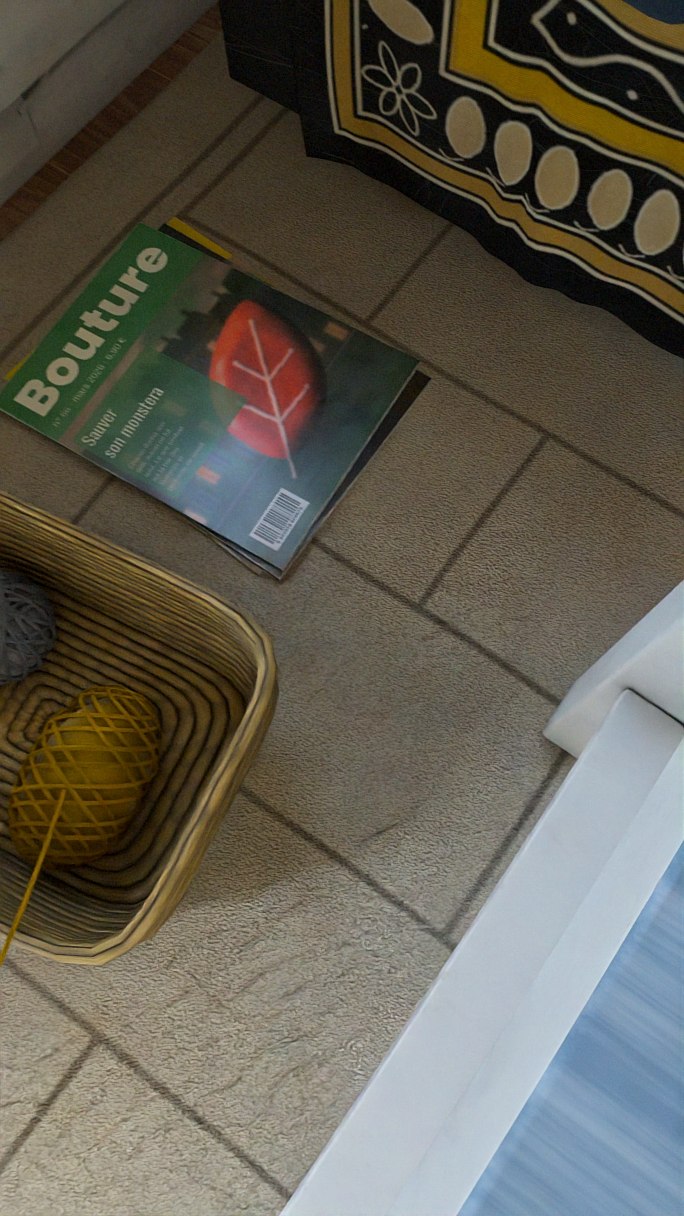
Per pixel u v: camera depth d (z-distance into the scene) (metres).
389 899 0.592
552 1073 0.156
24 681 0.634
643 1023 0.158
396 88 0.610
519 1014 0.196
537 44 0.514
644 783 0.430
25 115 0.744
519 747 0.622
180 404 0.695
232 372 0.703
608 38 0.483
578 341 0.725
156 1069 0.561
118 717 0.556
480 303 0.738
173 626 0.604
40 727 0.623
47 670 0.636
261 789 0.616
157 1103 0.555
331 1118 0.551
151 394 0.698
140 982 0.578
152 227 0.769
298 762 0.621
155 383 0.701
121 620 0.644
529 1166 0.151
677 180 0.539
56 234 0.769
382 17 0.566
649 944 0.162
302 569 0.667
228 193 0.780
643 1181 0.150
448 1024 0.398
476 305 0.738
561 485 0.685
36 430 0.692
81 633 0.644
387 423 0.692
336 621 0.653
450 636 0.648
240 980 0.577
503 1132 0.155
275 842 0.605
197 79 0.823
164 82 0.829
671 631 0.369
